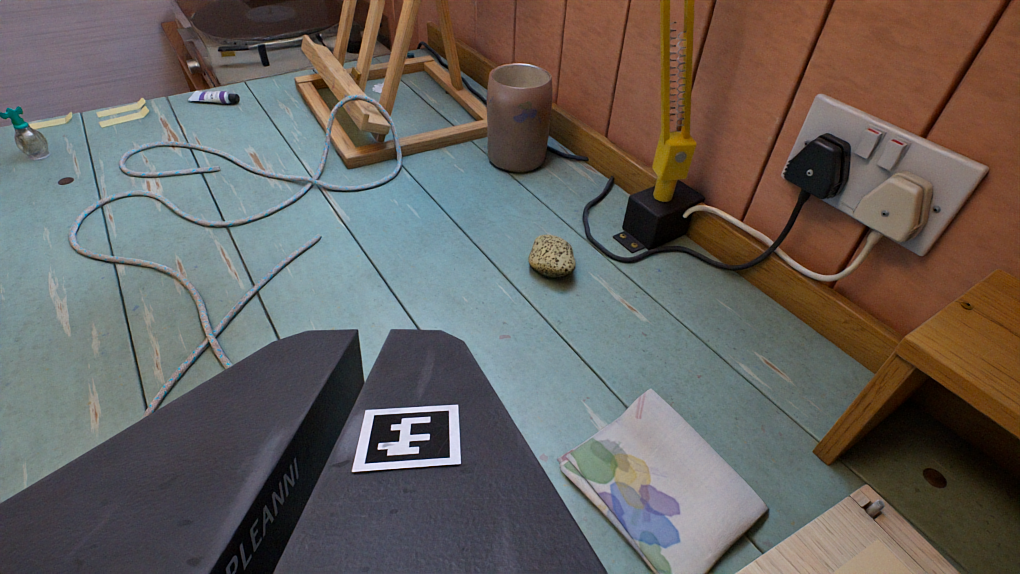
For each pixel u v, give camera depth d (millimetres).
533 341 551
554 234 678
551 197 736
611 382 519
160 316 553
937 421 503
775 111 554
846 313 542
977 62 406
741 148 604
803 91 522
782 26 517
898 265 508
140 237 640
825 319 564
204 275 599
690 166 674
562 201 730
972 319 378
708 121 627
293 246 640
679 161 599
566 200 732
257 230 658
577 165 797
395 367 94
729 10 556
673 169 609
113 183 715
